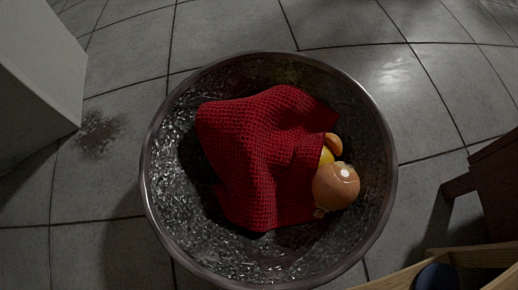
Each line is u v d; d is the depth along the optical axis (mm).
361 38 686
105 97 614
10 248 414
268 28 705
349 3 769
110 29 759
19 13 332
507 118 566
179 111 423
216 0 786
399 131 550
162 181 372
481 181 348
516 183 265
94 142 552
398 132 549
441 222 454
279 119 416
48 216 465
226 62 443
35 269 401
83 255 431
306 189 419
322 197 345
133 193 497
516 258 191
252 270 319
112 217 472
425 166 511
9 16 297
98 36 748
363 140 408
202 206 403
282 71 464
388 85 609
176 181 393
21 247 421
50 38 472
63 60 534
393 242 445
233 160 381
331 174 342
